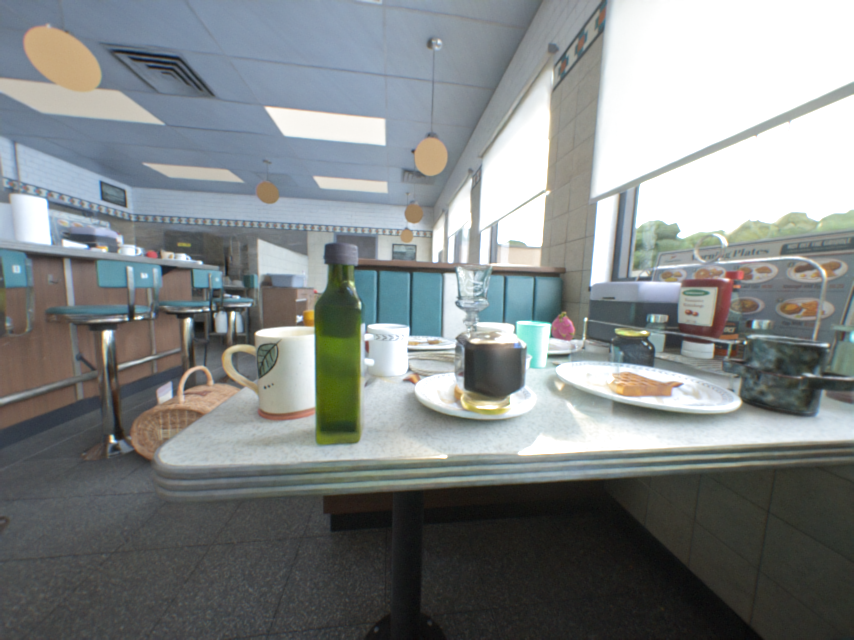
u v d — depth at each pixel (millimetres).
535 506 1205
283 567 961
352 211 6285
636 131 1080
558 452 314
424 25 2023
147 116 3251
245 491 275
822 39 616
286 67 2453
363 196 5855
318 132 3474
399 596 668
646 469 329
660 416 414
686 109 898
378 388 494
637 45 1083
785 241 640
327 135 3536
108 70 2558
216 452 293
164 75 2553
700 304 628
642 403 405
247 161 4355
